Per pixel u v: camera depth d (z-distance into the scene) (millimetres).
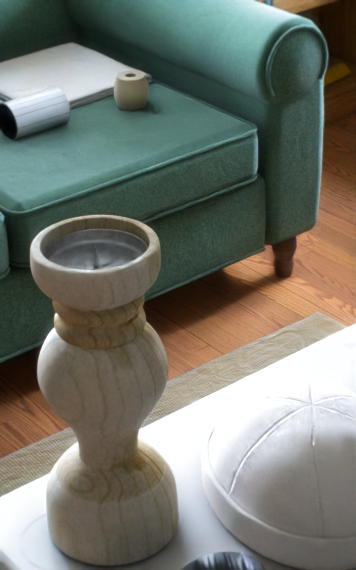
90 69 2907
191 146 2577
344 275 2974
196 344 2736
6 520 1137
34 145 2587
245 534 1088
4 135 2634
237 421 1123
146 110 2731
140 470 1073
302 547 1057
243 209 2748
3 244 2348
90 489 1061
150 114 2711
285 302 2876
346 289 2918
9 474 2355
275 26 2610
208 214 2688
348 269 2997
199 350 2716
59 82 2841
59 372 1003
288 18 2624
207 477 1130
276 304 2870
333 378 1314
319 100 2750
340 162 3507
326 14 3925
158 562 1085
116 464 1065
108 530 1059
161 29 2829
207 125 2654
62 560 1090
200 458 1206
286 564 1074
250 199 2751
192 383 2592
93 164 2503
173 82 2911
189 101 2770
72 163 2509
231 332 2774
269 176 2760
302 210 2857
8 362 2695
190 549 1098
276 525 1066
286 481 1061
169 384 2592
